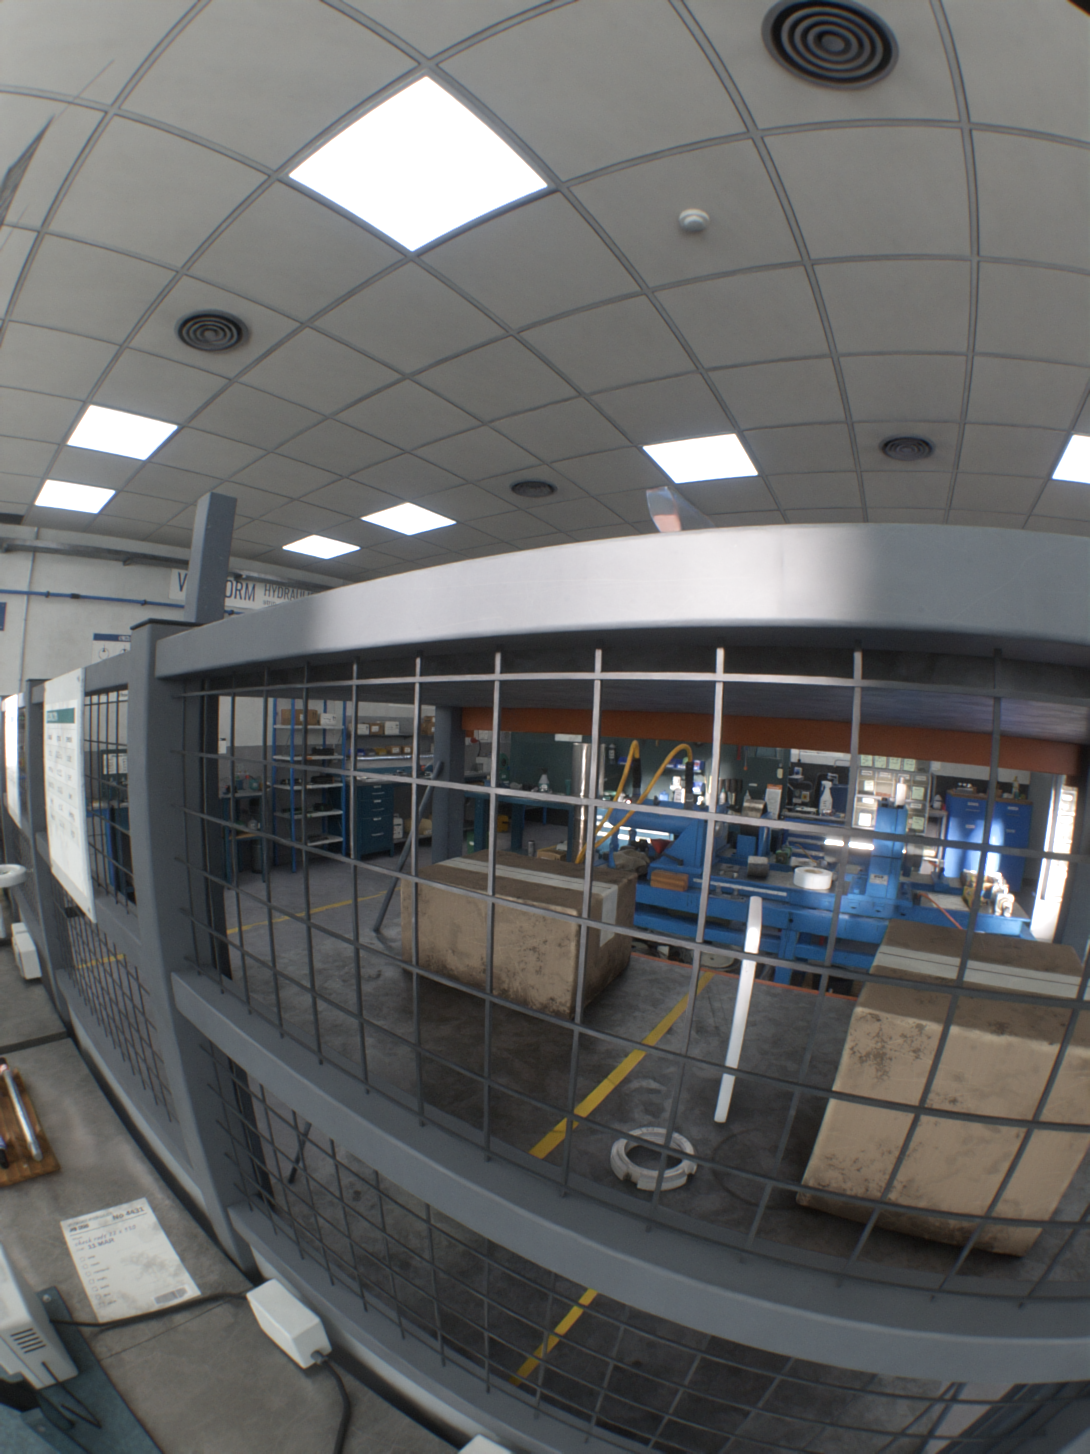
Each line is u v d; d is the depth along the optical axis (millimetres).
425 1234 601
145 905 473
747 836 2644
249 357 1904
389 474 3396
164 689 454
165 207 896
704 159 890
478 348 2022
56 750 716
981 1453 114
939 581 139
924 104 418
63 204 678
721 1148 355
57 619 3686
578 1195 248
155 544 4336
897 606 147
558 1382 382
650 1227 229
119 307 1314
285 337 1808
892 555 146
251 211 1039
